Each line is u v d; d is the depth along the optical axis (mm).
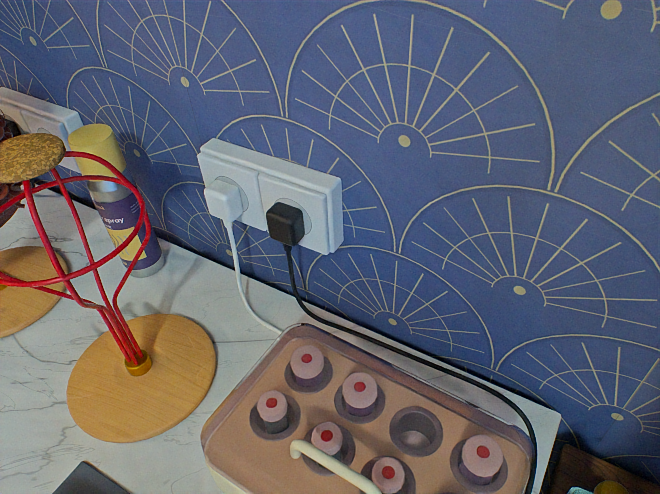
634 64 329
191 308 681
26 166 373
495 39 364
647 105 340
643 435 541
